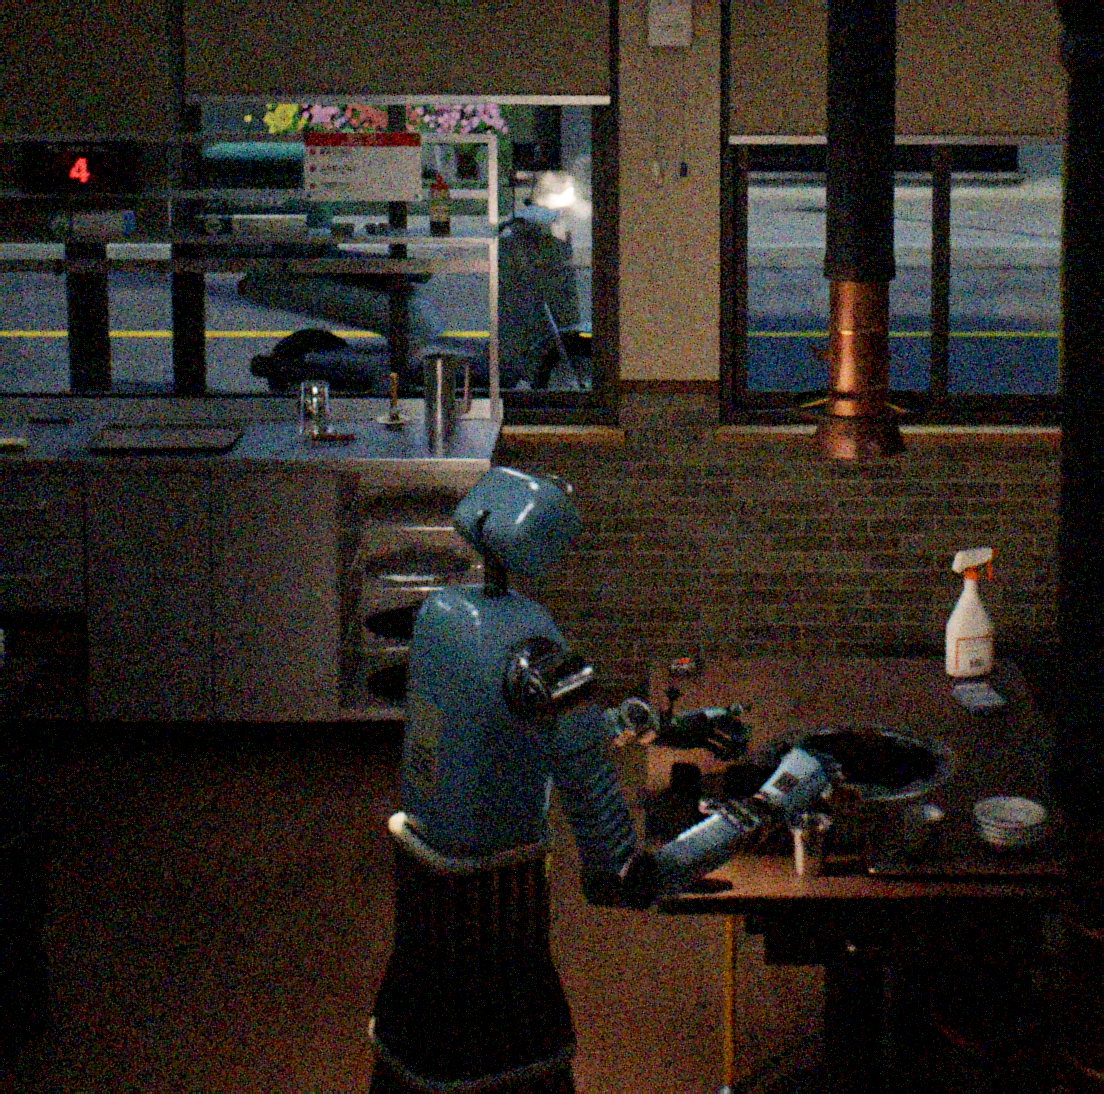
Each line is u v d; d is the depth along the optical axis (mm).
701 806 3707
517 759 3407
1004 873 3775
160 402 6630
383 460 6158
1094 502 1687
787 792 3692
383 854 5608
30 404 6630
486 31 6614
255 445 6312
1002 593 6807
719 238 6707
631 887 3350
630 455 6764
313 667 6224
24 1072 4555
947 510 6782
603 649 6817
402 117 6741
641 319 6728
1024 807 3941
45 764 6196
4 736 6406
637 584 6801
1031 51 6624
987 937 3734
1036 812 3917
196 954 5072
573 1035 3526
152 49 6619
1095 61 1655
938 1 6613
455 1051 3387
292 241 6392
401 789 3530
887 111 4170
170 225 6767
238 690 6229
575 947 5107
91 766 6182
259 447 6288
